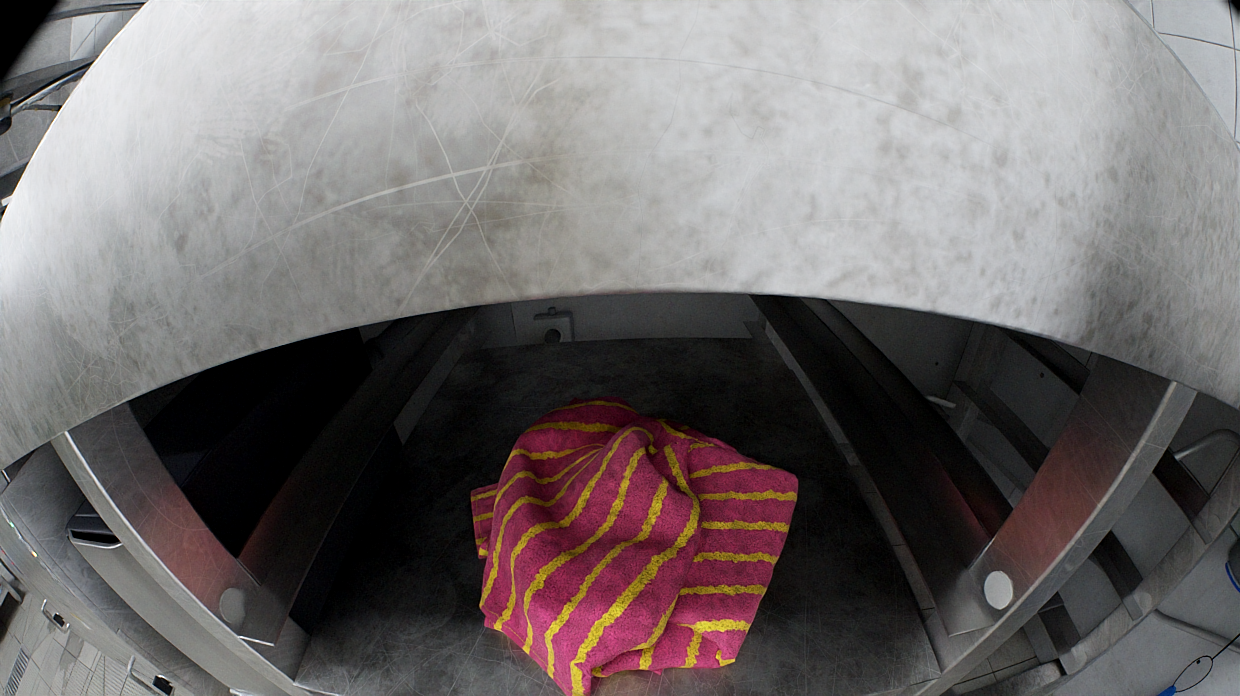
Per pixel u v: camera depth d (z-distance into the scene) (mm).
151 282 50
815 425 505
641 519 325
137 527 134
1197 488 258
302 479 305
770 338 737
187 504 177
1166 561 315
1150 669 372
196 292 56
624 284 70
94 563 171
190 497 209
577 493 348
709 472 386
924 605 862
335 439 354
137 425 133
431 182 54
